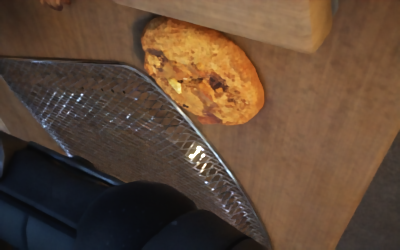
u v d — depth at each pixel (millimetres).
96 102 462
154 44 344
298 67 305
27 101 585
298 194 412
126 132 504
